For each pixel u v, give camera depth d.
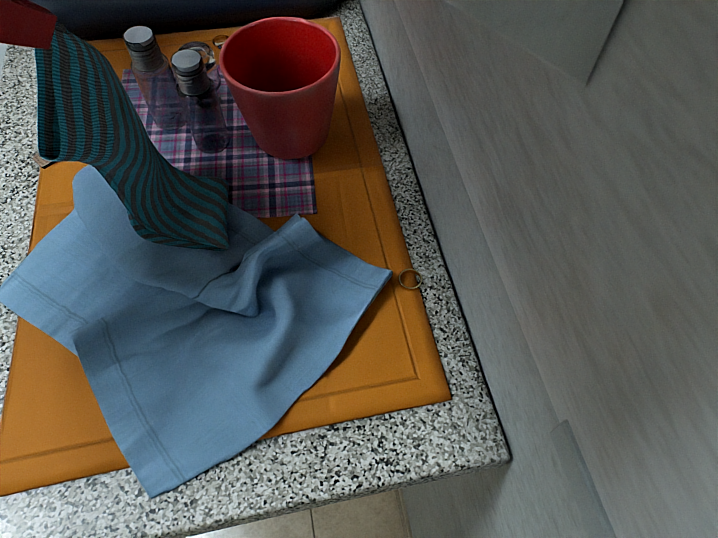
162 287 0.467
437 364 0.436
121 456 0.395
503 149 0.329
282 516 1.202
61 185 0.528
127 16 0.629
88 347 0.410
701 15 0.169
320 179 0.538
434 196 0.501
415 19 0.472
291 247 0.442
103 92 0.387
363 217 0.514
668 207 0.196
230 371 0.409
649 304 0.215
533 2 0.191
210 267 0.445
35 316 0.450
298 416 0.412
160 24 0.643
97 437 0.402
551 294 0.297
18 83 0.606
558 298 0.290
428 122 0.482
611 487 0.270
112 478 0.391
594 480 0.286
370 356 0.438
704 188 0.178
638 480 0.245
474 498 0.545
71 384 0.423
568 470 0.306
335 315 0.452
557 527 0.347
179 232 0.468
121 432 0.399
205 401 0.408
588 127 0.237
